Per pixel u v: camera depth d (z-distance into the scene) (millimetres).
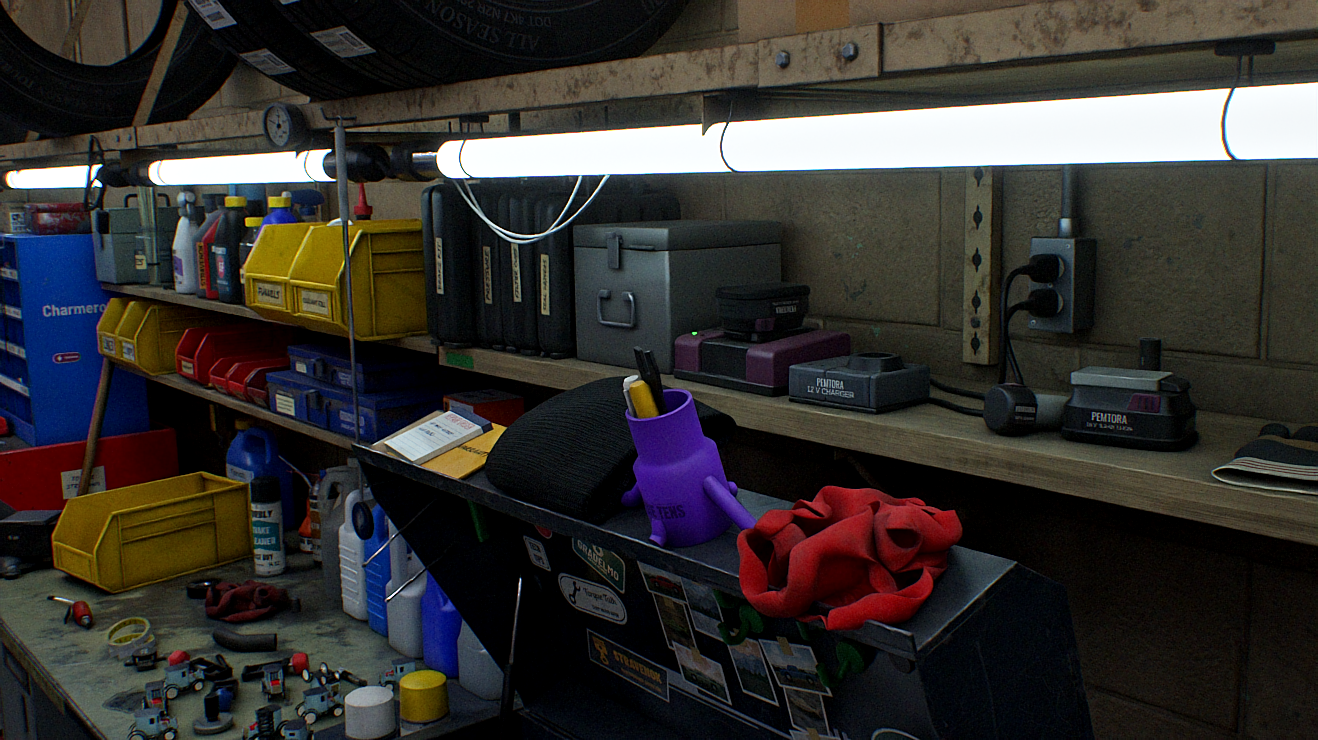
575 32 1615
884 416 1323
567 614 1634
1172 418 1125
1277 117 791
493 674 2118
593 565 1511
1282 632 1293
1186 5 826
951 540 899
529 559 1647
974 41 958
